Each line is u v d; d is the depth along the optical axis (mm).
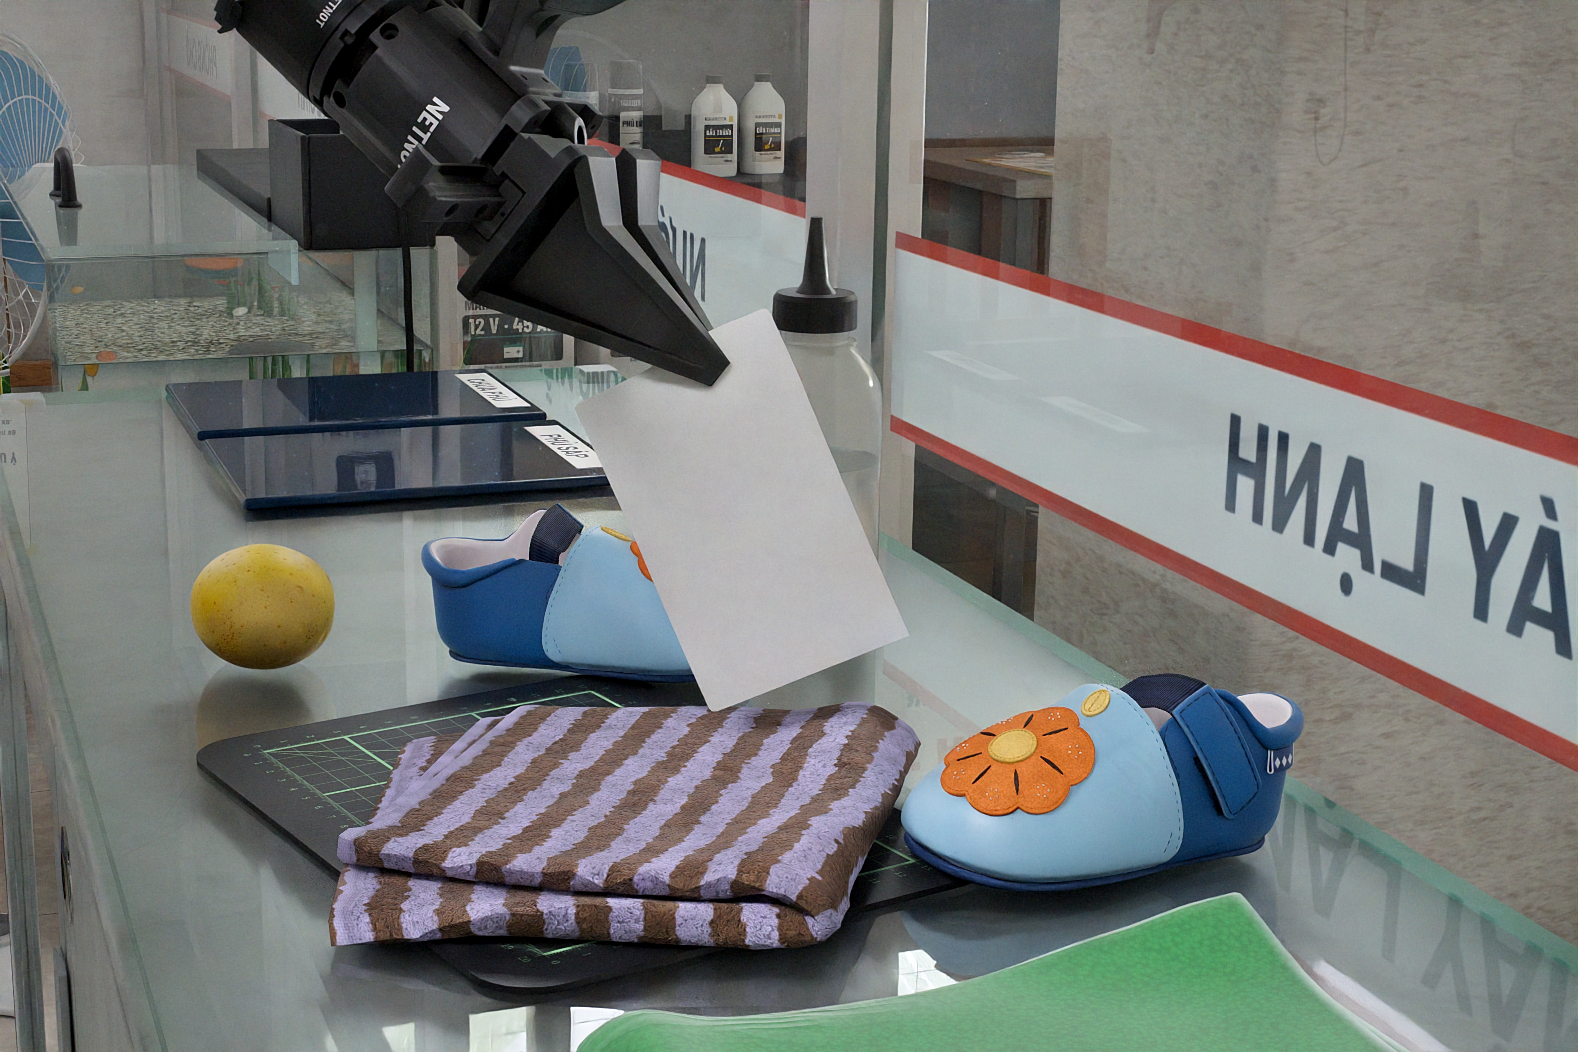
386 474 1235
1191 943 651
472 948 676
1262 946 650
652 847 707
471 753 786
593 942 681
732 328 772
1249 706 787
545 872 686
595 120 801
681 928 673
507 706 885
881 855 749
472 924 673
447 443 1311
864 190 1294
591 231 758
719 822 729
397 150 775
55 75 4325
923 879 731
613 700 894
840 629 787
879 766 777
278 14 780
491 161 774
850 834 710
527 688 906
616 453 787
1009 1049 602
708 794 753
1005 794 719
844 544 780
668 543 791
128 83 4373
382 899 688
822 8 1292
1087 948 652
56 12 4301
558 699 894
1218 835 750
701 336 770
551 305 781
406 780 788
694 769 775
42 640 990
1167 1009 625
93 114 4364
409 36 772
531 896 687
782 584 787
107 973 732
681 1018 603
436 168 707
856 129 1284
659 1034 588
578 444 1313
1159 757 734
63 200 2049
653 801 746
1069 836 718
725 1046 592
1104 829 722
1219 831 750
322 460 1265
